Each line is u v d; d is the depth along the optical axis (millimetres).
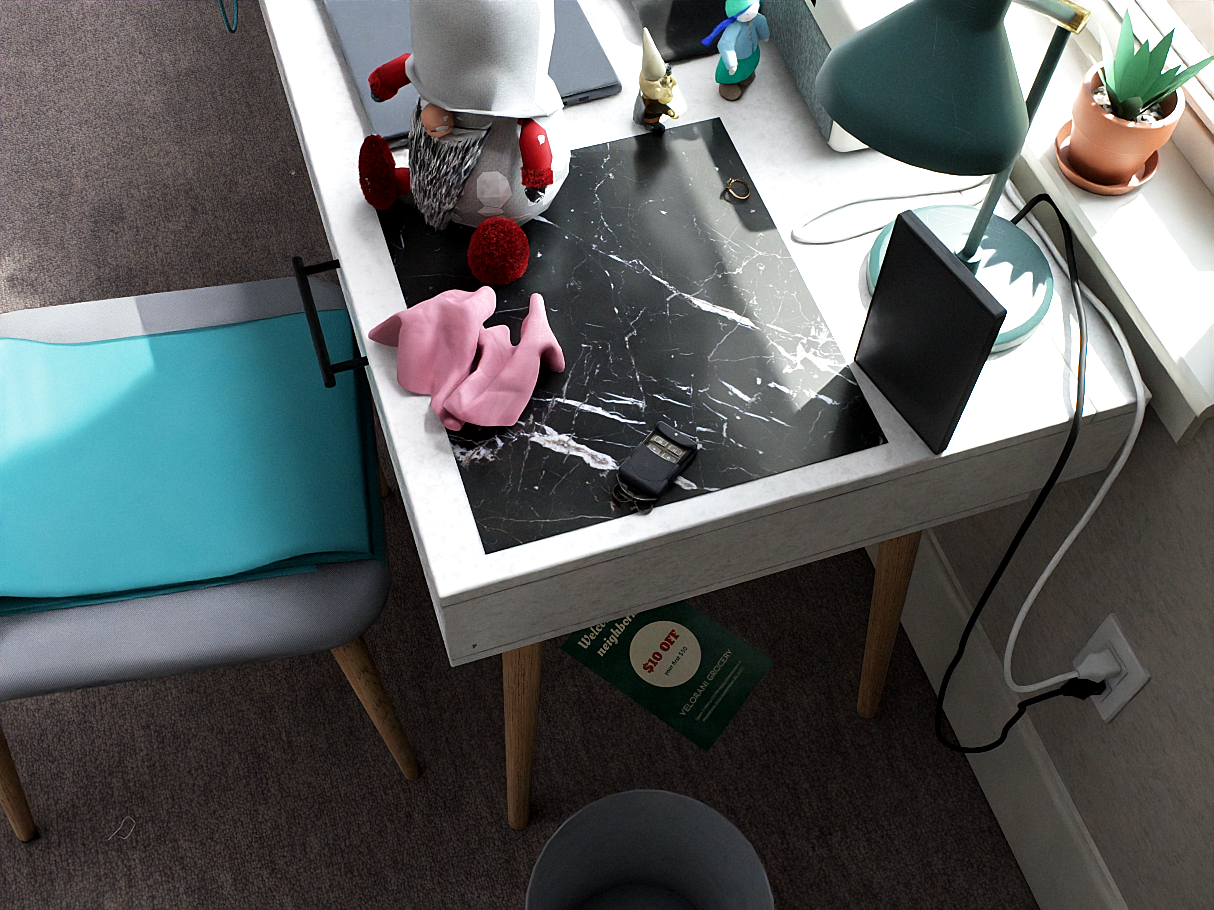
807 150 1181
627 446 1012
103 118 2202
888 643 1513
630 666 1713
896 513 1078
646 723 1674
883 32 733
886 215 1143
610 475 998
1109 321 1074
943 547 1600
